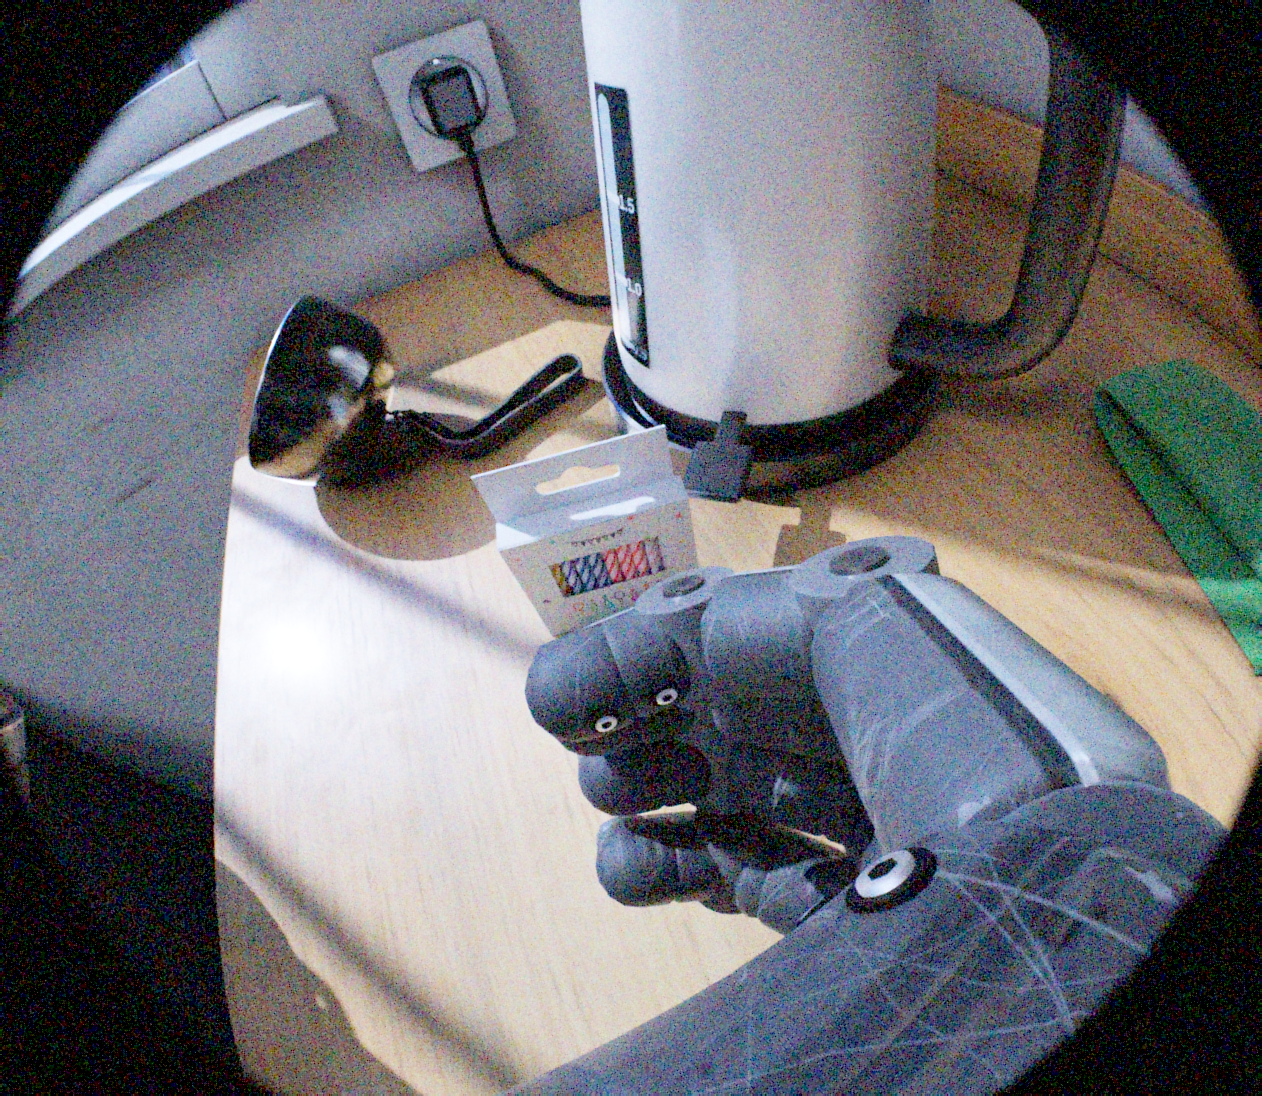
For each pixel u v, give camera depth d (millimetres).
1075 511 236
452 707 236
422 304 445
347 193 413
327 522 316
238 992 179
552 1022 164
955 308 329
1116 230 321
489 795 211
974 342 207
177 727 765
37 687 607
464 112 378
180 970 686
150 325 415
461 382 371
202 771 862
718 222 194
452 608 265
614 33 168
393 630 264
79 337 394
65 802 641
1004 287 334
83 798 678
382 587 280
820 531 254
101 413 443
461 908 189
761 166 177
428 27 354
